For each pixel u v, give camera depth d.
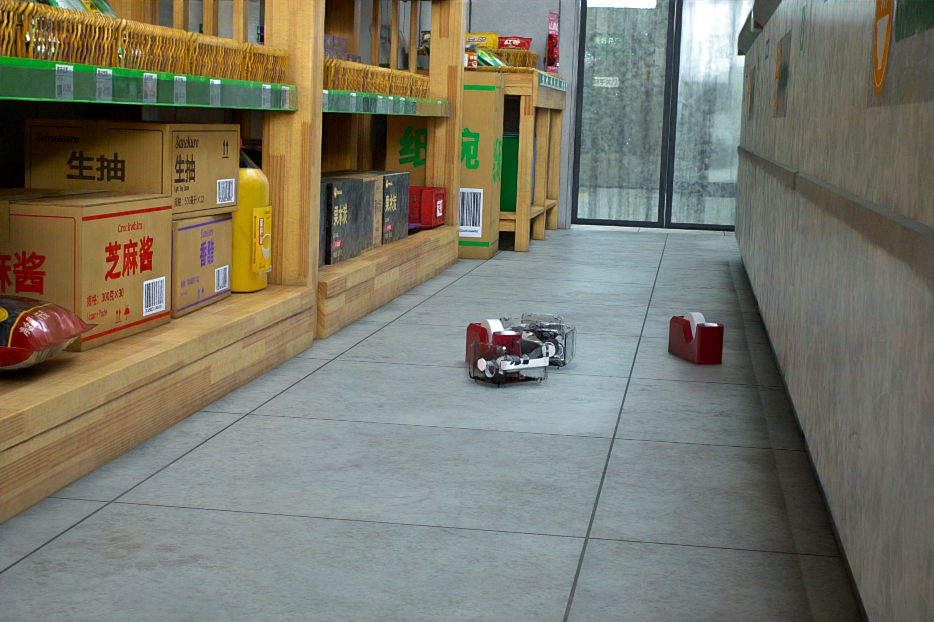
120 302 2.426
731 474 2.215
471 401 2.710
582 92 11.472
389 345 3.333
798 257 2.299
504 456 2.278
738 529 1.913
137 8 3.260
